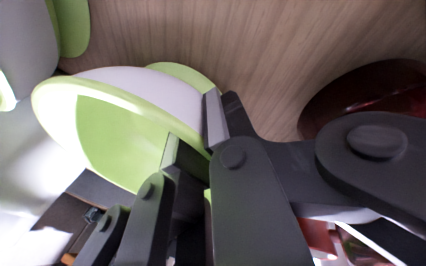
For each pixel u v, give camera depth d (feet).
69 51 0.336
